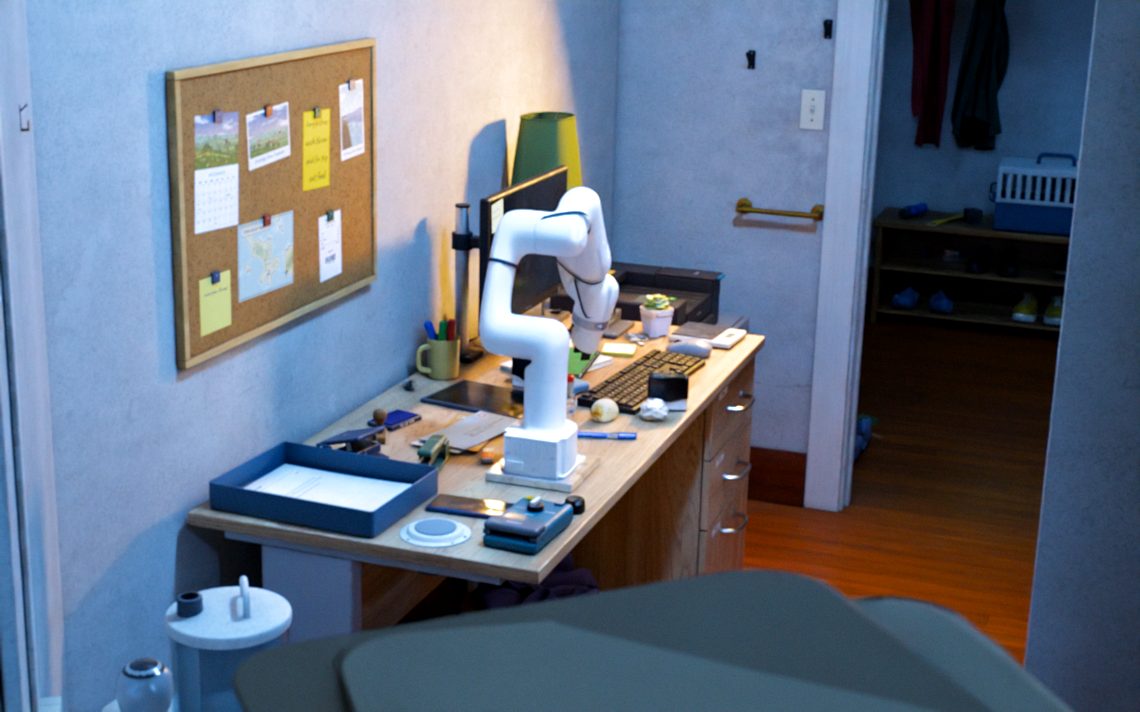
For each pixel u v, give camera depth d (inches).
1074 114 281.51
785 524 194.39
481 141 157.83
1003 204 274.95
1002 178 274.16
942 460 218.07
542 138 158.11
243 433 121.24
